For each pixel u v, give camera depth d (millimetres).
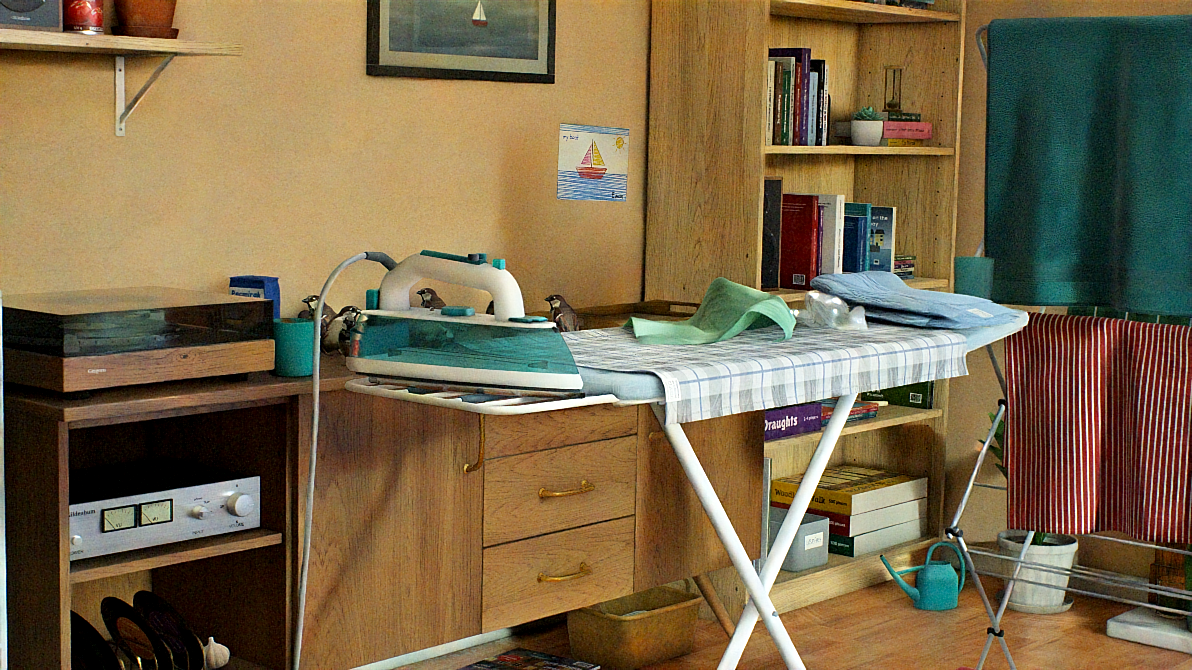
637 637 4019
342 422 3244
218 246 3567
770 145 4343
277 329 3191
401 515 3373
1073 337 3056
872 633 4376
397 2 3838
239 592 3298
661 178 4464
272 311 3494
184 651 3181
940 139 4947
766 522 4433
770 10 4629
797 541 4583
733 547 2415
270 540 3187
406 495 3378
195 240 3525
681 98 4405
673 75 4416
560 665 3948
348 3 3756
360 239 3839
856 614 4546
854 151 4565
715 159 4350
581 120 4321
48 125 3265
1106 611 4627
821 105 4476
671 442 2309
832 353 2292
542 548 3673
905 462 5094
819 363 2261
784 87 4358
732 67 4298
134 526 3005
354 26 3774
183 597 3412
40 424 2869
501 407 1927
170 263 3487
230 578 3313
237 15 3551
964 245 4976
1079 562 4817
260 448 3228
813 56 4940
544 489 3654
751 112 4271
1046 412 3091
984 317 2681
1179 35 2851
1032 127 3024
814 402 4587
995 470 4963
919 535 5019
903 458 5097
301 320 3261
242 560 3285
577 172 4325
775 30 4801
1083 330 3043
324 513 3232
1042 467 3101
